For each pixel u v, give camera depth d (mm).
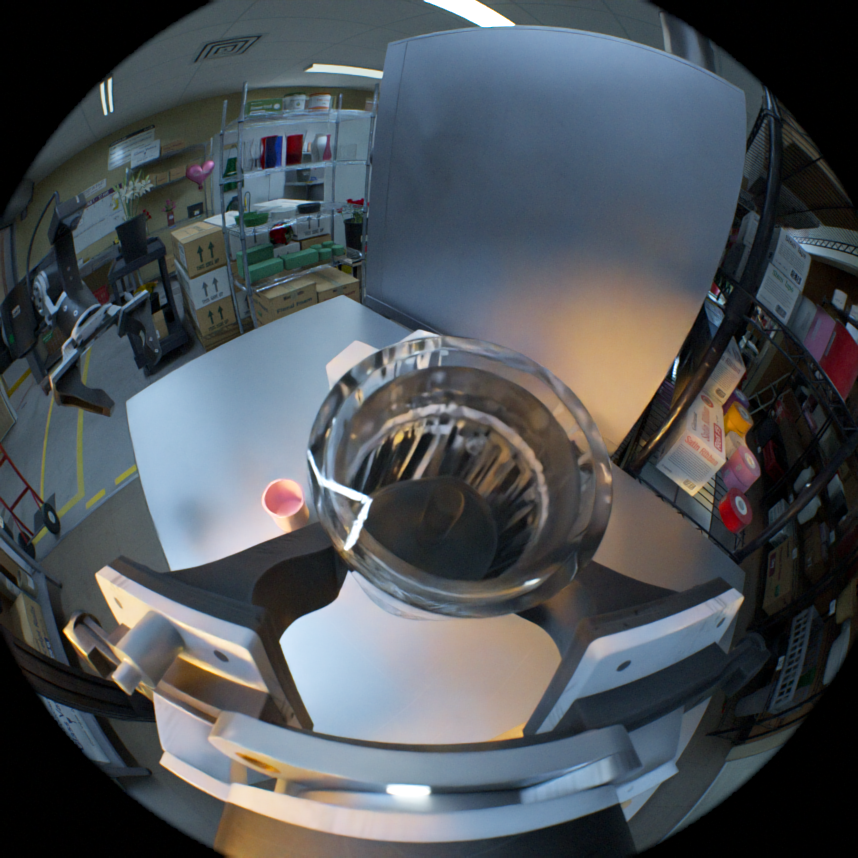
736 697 551
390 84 360
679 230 260
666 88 122
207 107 1692
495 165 380
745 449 465
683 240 264
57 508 868
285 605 76
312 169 3695
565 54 170
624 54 113
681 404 375
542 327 493
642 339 381
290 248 2022
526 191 378
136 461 355
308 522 352
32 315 108
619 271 356
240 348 566
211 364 526
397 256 624
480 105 317
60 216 67
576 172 310
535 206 384
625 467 501
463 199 453
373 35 1037
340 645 261
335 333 624
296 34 744
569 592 74
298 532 94
